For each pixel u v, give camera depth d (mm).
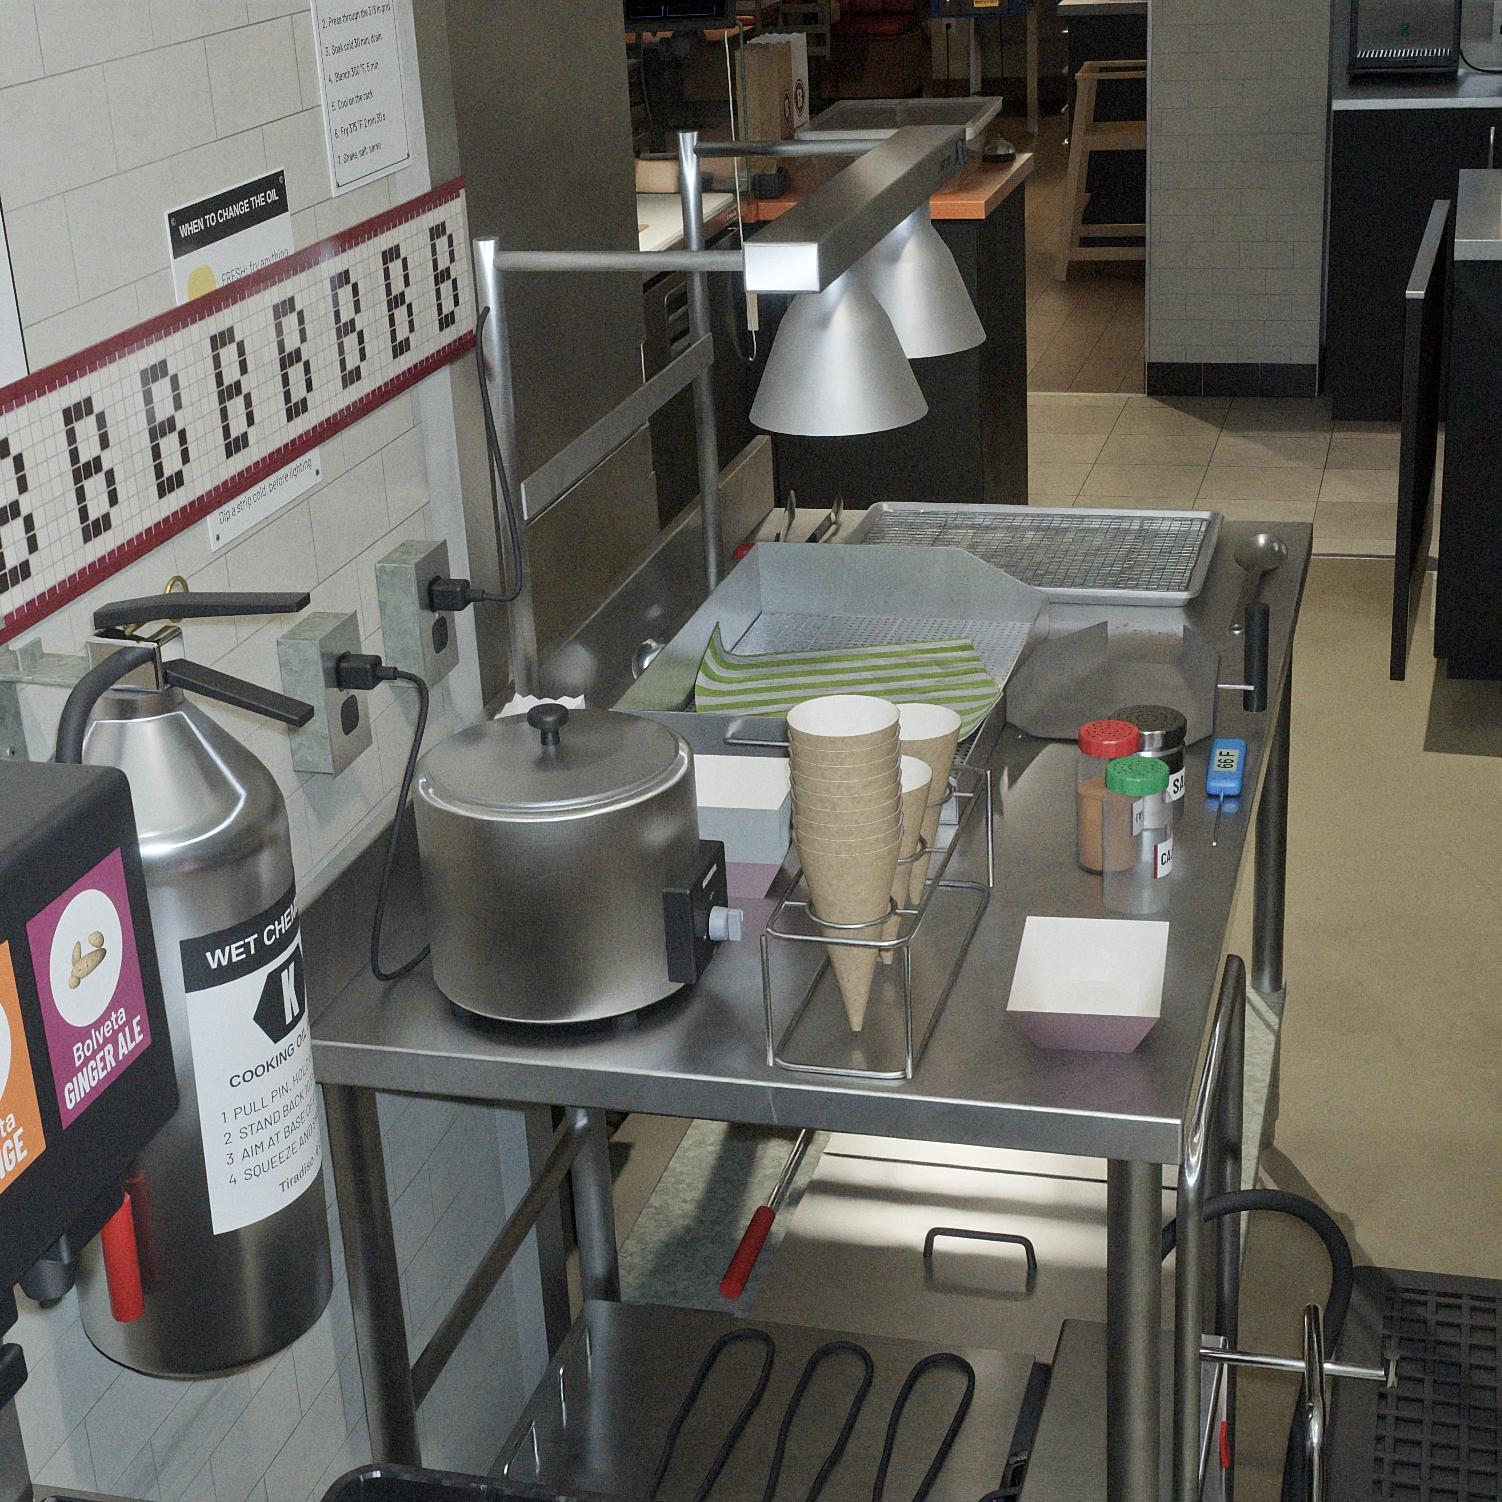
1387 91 6660
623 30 3222
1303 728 4876
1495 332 4746
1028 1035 1914
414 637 2207
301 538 2049
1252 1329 3066
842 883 1865
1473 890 4169
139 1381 1860
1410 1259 3186
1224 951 2101
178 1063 1601
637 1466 2409
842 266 2172
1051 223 10016
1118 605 2885
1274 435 6877
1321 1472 1848
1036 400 7380
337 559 2117
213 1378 1975
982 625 2803
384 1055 1986
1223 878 2190
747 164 5518
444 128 2290
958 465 5687
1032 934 2031
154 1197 1637
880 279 2526
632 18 5329
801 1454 2415
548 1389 2528
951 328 2533
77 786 1202
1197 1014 1962
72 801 1188
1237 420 7046
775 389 2283
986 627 2796
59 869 1168
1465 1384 2927
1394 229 6683
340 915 2066
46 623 1681
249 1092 1633
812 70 12744
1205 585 2935
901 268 2519
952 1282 2744
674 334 5228
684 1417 2476
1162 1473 2213
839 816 1839
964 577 2806
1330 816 4480
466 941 1965
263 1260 1682
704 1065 1929
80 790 1199
